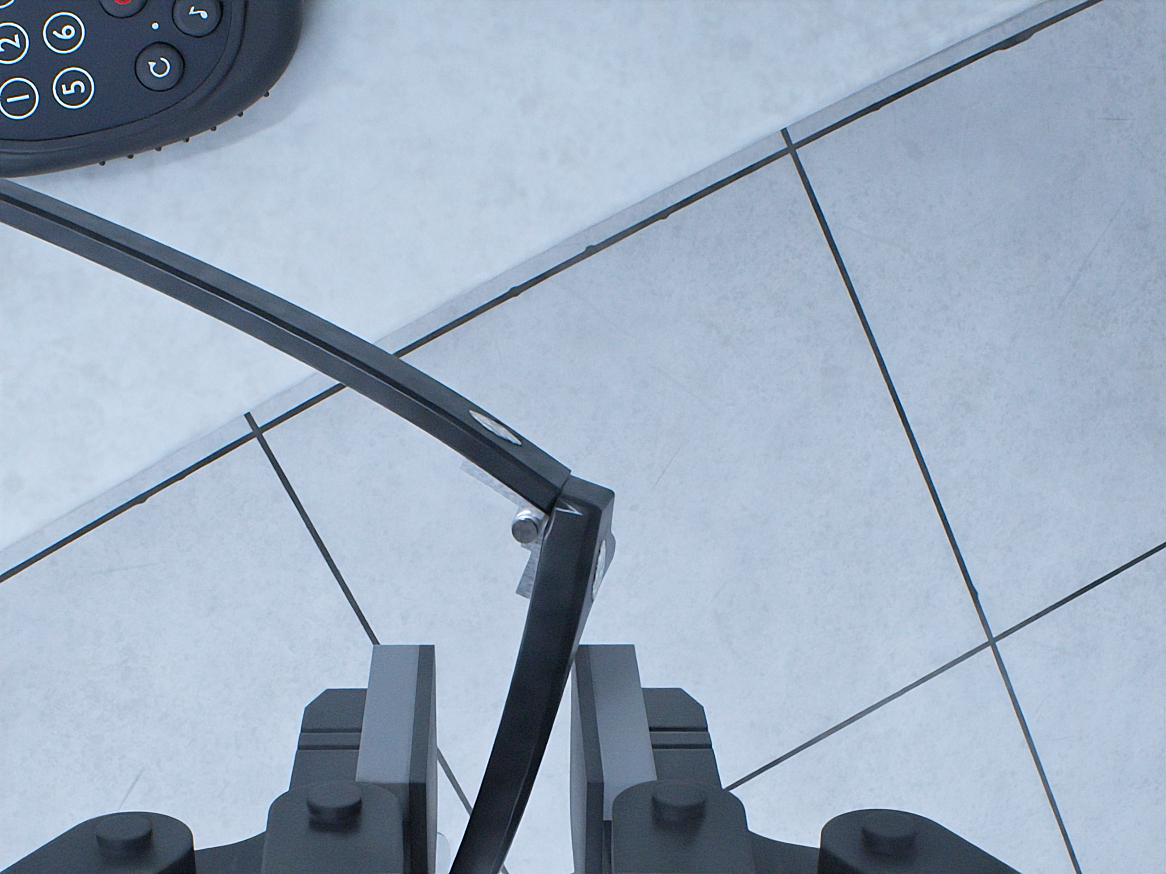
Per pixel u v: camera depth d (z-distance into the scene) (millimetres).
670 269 1319
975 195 1346
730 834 176
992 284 1377
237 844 184
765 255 1330
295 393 1295
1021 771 1553
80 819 1383
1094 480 1461
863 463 1412
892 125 1311
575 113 392
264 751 1396
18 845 1380
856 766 1515
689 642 1439
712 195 1304
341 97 379
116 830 173
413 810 188
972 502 1445
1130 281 1400
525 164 394
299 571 1347
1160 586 1514
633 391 1350
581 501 183
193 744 1381
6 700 1334
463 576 1377
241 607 1348
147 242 185
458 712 1419
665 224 1305
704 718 209
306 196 386
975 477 1437
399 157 387
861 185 1324
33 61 348
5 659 1322
